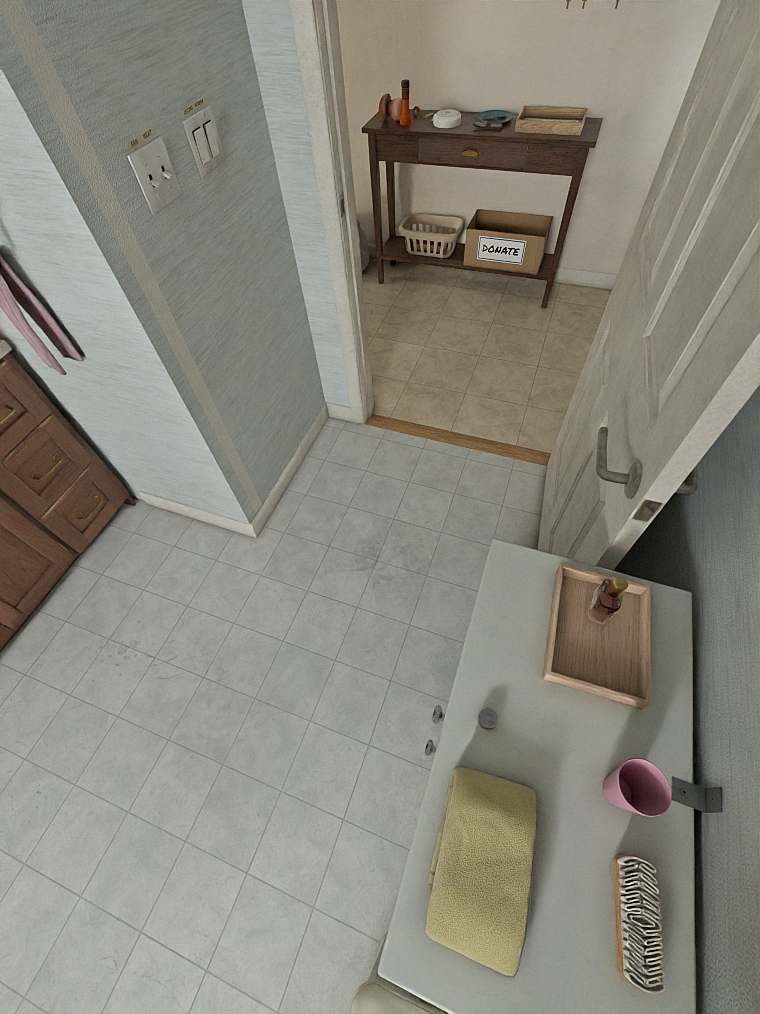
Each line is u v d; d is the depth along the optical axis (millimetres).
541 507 1897
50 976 1177
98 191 922
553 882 597
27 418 1452
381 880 1246
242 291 1420
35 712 1547
